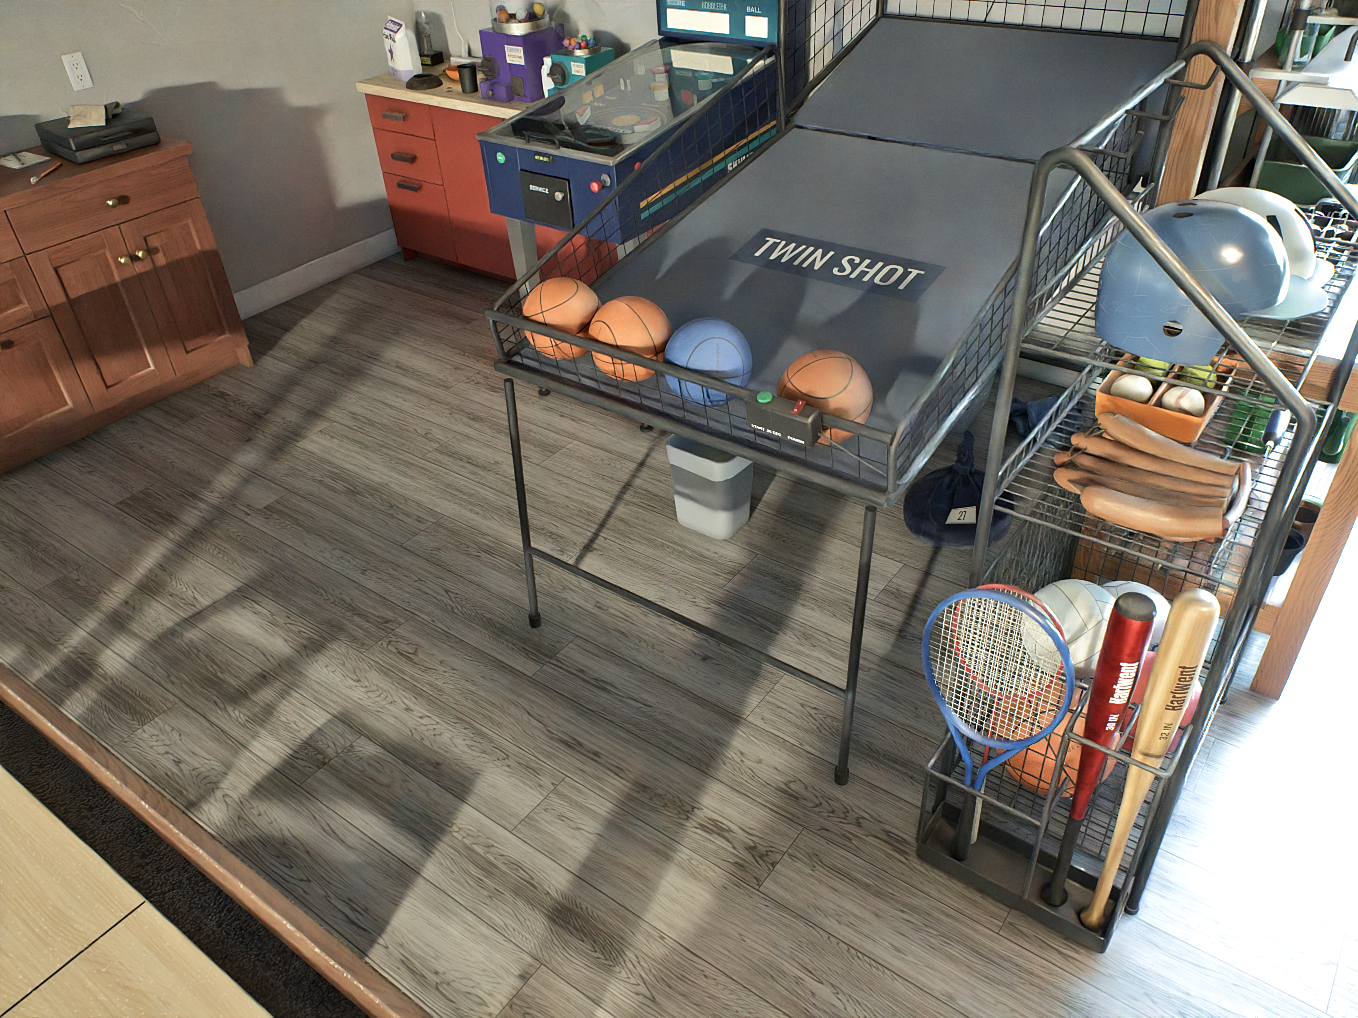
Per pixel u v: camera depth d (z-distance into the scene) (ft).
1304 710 7.796
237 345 12.853
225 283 12.459
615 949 6.485
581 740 7.883
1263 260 4.581
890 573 9.306
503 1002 6.243
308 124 14.252
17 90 11.337
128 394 11.936
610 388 7.268
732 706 8.092
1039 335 11.733
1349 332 6.660
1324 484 8.682
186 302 12.145
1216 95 6.123
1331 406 6.303
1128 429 5.744
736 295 7.900
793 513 10.110
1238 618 5.046
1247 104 7.745
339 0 14.037
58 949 3.853
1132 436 5.724
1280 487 4.602
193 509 10.654
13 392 10.933
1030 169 8.640
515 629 8.936
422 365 13.011
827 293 7.740
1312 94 5.970
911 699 8.065
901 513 10.027
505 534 10.054
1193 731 5.536
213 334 12.564
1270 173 8.174
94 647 9.008
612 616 9.013
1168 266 4.409
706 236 8.617
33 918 3.965
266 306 14.578
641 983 6.297
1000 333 6.791
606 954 6.461
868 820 7.174
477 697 8.301
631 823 7.246
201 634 9.078
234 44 13.080
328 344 13.618
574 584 9.390
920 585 9.154
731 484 9.421
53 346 11.103
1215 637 8.462
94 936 3.889
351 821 7.376
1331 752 7.469
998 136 9.065
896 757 7.609
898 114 9.628
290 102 13.936
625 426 11.586
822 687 7.089
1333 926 6.397
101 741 8.114
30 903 4.019
